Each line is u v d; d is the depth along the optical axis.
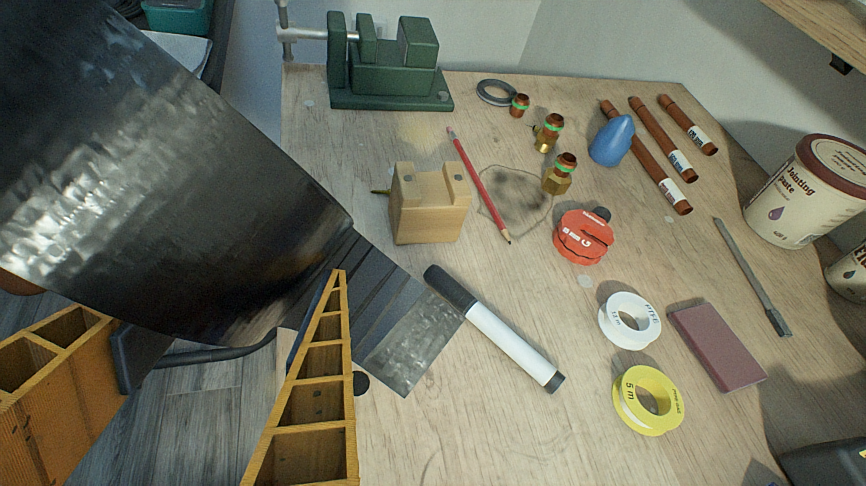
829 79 0.502
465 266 0.388
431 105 0.520
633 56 0.801
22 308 1.113
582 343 0.358
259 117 1.211
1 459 0.058
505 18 1.123
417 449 0.286
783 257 0.471
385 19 1.041
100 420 0.078
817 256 0.482
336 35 0.454
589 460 0.300
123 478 0.927
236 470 0.971
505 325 0.338
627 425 0.321
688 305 0.404
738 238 0.478
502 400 0.316
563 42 1.016
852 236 0.487
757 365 0.364
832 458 0.280
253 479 0.054
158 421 1.005
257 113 1.200
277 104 1.190
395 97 0.514
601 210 0.436
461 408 0.308
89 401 0.074
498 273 0.389
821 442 0.339
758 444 0.329
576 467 0.296
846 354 0.400
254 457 0.057
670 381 0.332
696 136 0.581
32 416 0.062
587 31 0.928
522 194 0.462
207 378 1.083
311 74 0.535
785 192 0.450
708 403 0.344
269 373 1.117
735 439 0.328
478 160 0.485
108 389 0.079
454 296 0.348
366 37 0.456
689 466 0.309
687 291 0.415
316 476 0.068
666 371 0.355
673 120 0.617
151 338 0.087
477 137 0.512
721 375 0.352
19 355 0.070
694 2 0.671
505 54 1.206
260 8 0.989
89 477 0.918
